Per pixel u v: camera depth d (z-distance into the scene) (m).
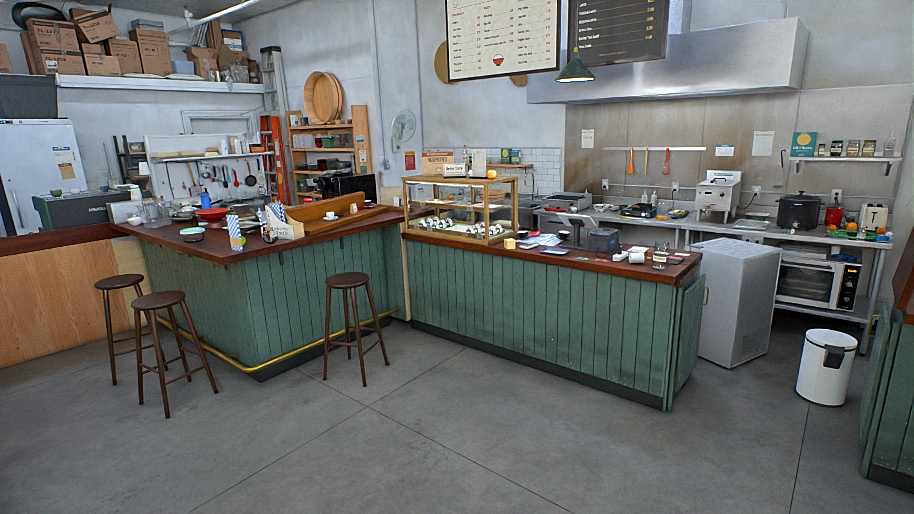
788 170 4.167
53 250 4.060
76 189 4.462
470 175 3.831
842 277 3.632
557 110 5.419
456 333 4.053
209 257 3.068
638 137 4.912
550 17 3.351
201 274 3.783
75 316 4.243
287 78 7.146
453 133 6.446
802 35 3.590
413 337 4.217
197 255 3.186
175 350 4.126
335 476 2.553
